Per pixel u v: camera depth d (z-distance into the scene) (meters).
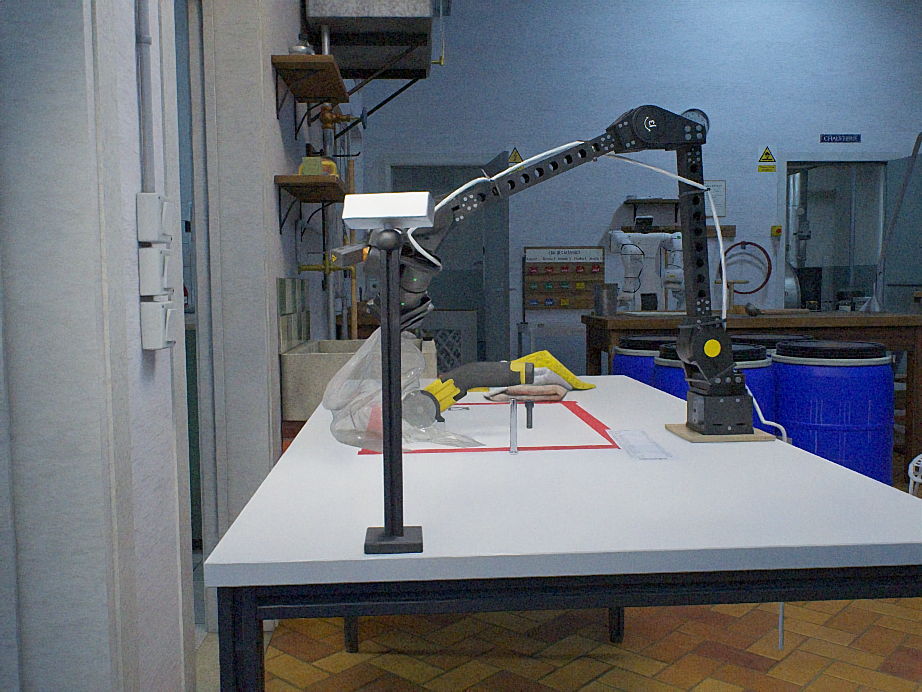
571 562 0.876
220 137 2.541
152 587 1.477
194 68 2.524
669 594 0.896
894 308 7.419
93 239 1.231
